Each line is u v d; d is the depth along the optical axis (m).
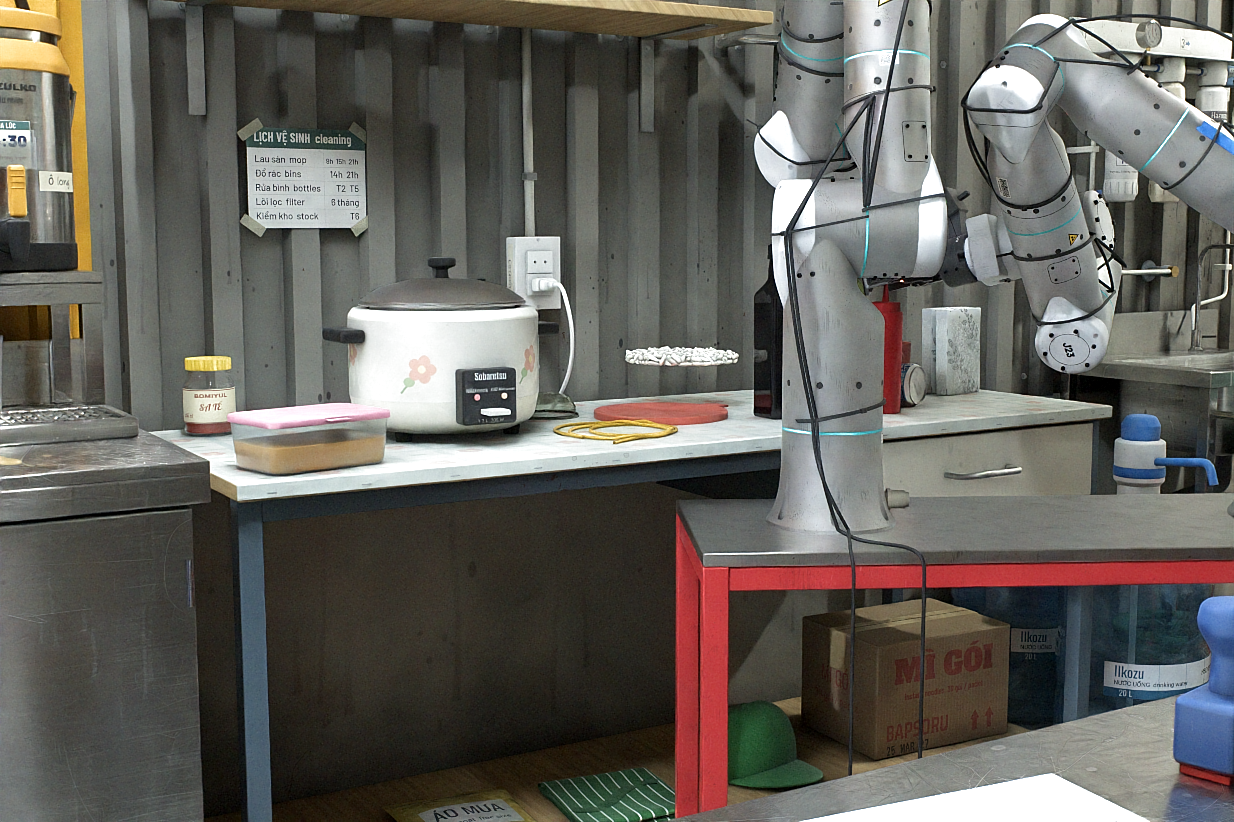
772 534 1.777
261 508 1.737
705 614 1.680
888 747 2.502
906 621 2.619
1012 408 2.412
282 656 2.321
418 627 2.438
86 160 2.117
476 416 1.980
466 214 2.432
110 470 1.501
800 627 2.858
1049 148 1.943
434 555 2.440
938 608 2.711
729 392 2.661
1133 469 2.624
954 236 2.255
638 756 2.517
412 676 2.441
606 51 2.537
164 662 1.557
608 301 2.589
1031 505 1.960
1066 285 2.045
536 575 2.543
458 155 2.391
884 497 1.824
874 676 2.480
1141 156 1.900
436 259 2.082
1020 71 1.875
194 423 2.090
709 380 2.690
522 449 1.969
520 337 2.042
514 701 2.546
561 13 2.260
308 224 2.271
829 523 1.775
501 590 2.511
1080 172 3.150
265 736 1.767
